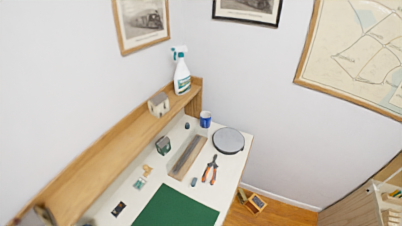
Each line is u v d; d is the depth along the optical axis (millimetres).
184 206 597
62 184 373
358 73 464
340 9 385
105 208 560
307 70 603
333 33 453
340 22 412
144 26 559
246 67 768
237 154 827
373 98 461
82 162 442
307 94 667
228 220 1184
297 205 1186
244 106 912
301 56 585
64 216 298
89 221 496
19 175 252
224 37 732
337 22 420
